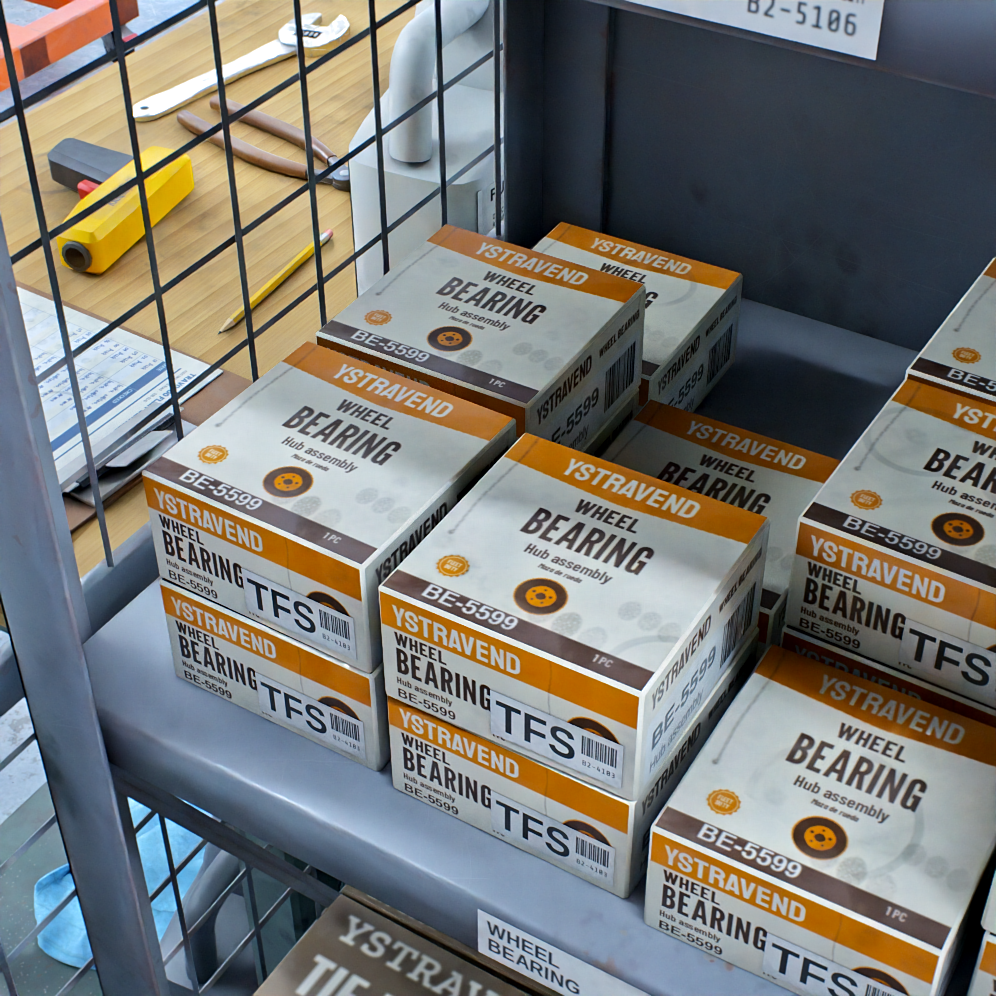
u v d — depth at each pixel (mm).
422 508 558
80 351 646
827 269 807
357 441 585
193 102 1557
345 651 565
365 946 799
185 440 586
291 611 569
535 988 781
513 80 799
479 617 518
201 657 616
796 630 582
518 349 627
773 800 524
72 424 1176
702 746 570
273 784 593
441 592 527
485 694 531
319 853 592
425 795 582
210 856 1496
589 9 789
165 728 613
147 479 574
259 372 1231
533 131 833
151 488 575
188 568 590
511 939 556
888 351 793
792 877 502
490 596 525
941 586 536
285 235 1377
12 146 1494
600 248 772
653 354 708
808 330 806
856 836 513
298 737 610
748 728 547
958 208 753
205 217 1399
